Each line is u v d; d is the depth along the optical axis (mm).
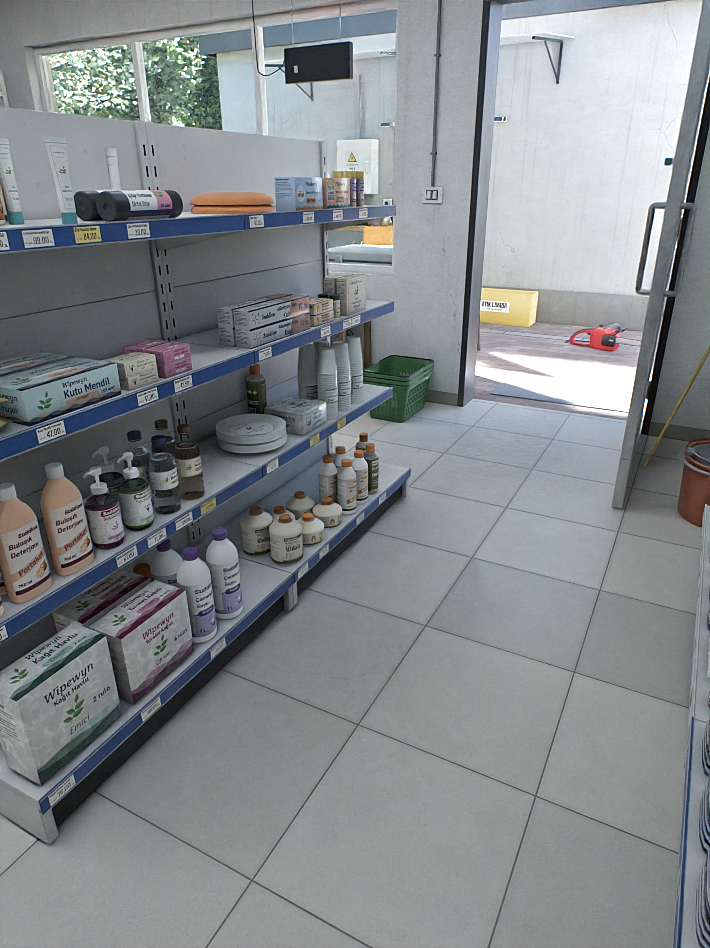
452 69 3263
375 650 1875
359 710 1661
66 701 1295
